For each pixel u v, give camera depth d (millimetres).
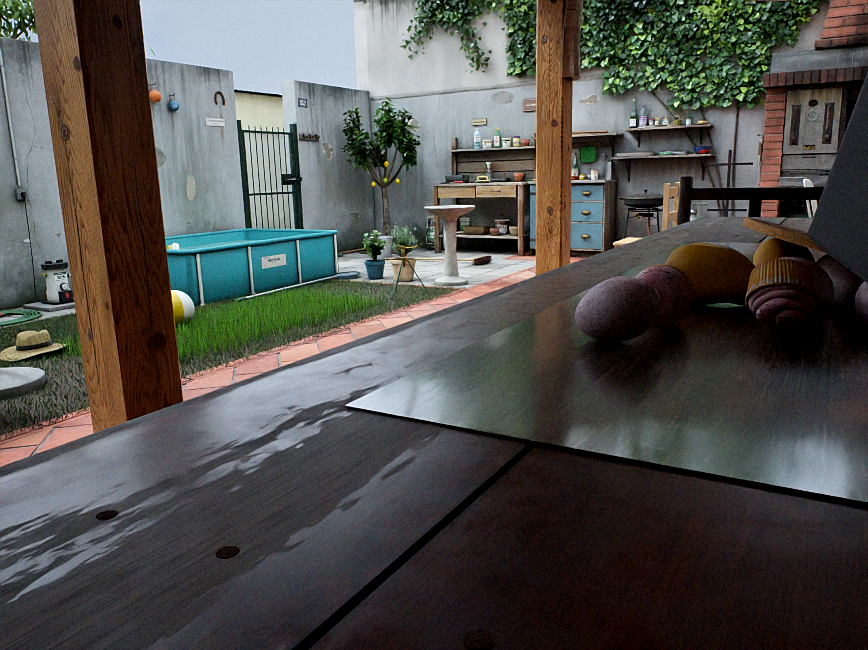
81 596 262
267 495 344
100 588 267
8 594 264
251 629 241
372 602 255
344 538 301
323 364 584
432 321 745
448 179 8486
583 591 258
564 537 297
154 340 1489
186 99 6674
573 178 7787
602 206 7407
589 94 7687
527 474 361
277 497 341
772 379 503
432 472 365
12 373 3219
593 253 7611
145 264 1453
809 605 246
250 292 5701
